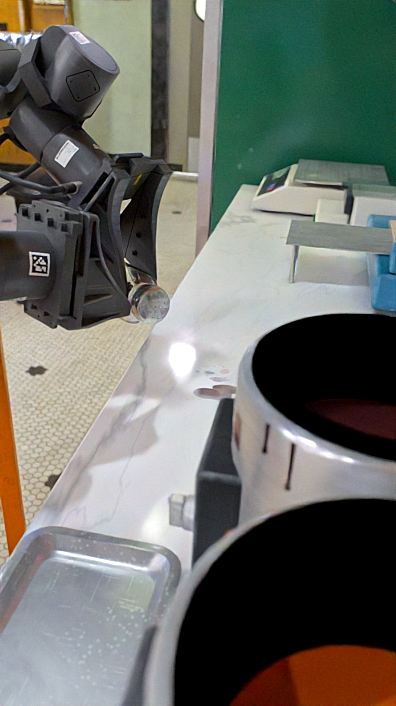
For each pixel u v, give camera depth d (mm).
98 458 575
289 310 890
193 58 5287
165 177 629
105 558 463
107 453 582
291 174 1398
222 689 237
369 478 280
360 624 274
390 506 247
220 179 1619
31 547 459
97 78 565
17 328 2834
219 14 1443
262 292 945
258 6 1416
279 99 1499
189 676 180
